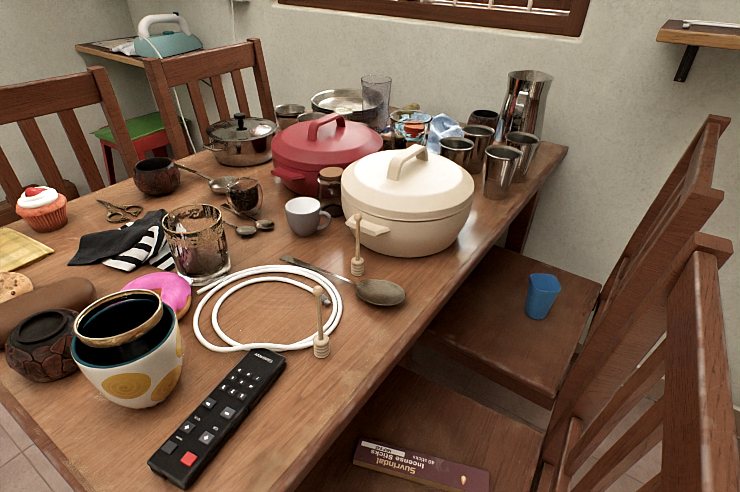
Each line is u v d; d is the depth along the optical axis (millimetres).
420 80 1342
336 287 663
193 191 909
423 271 699
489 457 755
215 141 978
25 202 740
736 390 1225
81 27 1897
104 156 2082
